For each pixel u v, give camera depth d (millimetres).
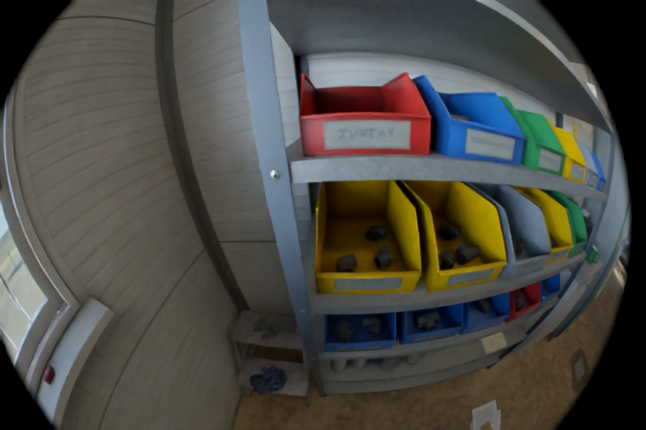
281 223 270
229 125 577
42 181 139
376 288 365
